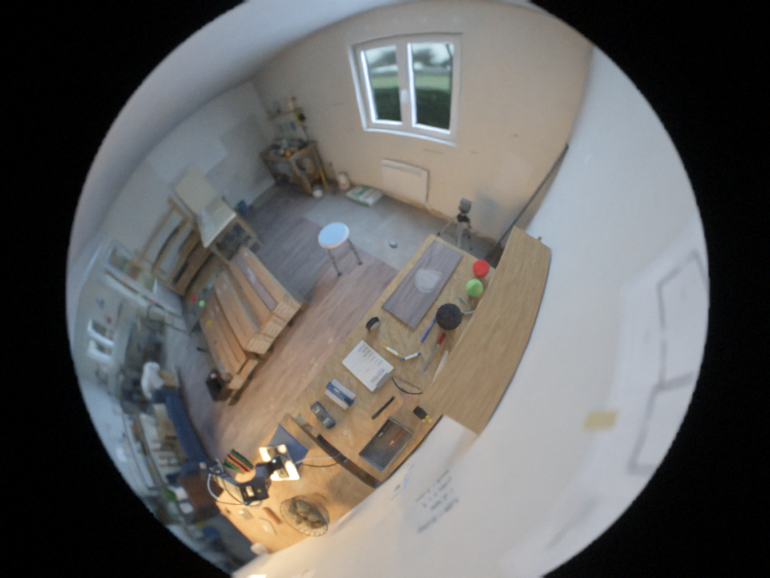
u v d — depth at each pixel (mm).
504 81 591
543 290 495
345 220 2469
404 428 665
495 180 1406
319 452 670
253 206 3107
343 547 209
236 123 1817
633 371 72
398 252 2141
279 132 2550
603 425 78
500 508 114
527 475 133
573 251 368
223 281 1737
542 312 434
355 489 573
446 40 492
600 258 226
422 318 894
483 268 875
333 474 614
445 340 836
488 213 1769
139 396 1236
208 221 1873
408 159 1841
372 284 1981
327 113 1740
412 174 1909
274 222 2697
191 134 1218
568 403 165
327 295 1984
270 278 1642
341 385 782
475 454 295
